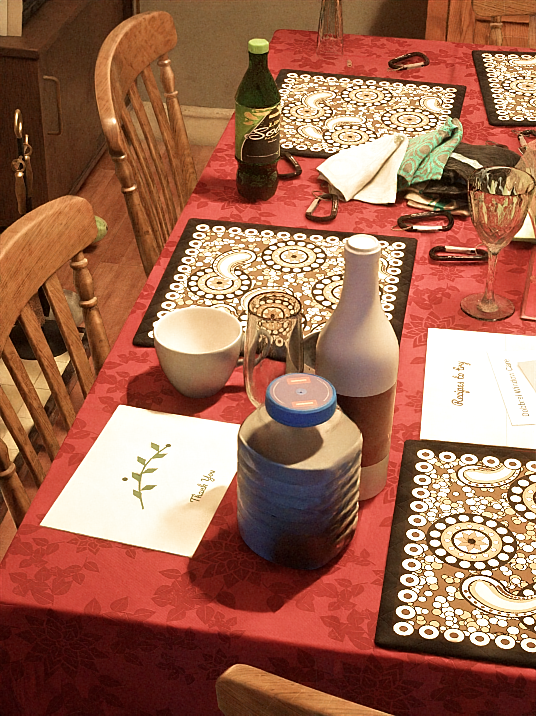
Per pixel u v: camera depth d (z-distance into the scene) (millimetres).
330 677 1299
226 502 1449
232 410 1584
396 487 1473
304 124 2224
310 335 1579
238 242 1901
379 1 3624
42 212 1779
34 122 3089
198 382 1569
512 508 1441
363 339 1349
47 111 3132
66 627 1329
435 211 1967
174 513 1431
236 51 3769
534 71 2420
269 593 1337
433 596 1331
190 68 3820
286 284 1810
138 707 1374
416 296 1797
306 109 2273
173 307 1759
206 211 1982
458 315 1760
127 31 2301
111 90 2134
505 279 1835
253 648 1297
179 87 3856
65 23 3141
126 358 1669
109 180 3733
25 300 1726
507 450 1521
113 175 3758
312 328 1722
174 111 2489
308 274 1832
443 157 1984
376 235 1921
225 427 1548
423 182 2012
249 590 1340
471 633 1290
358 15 3655
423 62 2441
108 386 1620
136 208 2189
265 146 1948
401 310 1758
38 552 1381
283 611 1317
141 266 3355
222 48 3772
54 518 1422
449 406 1589
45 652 1351
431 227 1938
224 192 2032
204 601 1326
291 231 1928
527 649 1274
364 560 1377
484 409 1585
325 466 1290
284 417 1288
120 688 1365
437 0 3127
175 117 2493
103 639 1327
